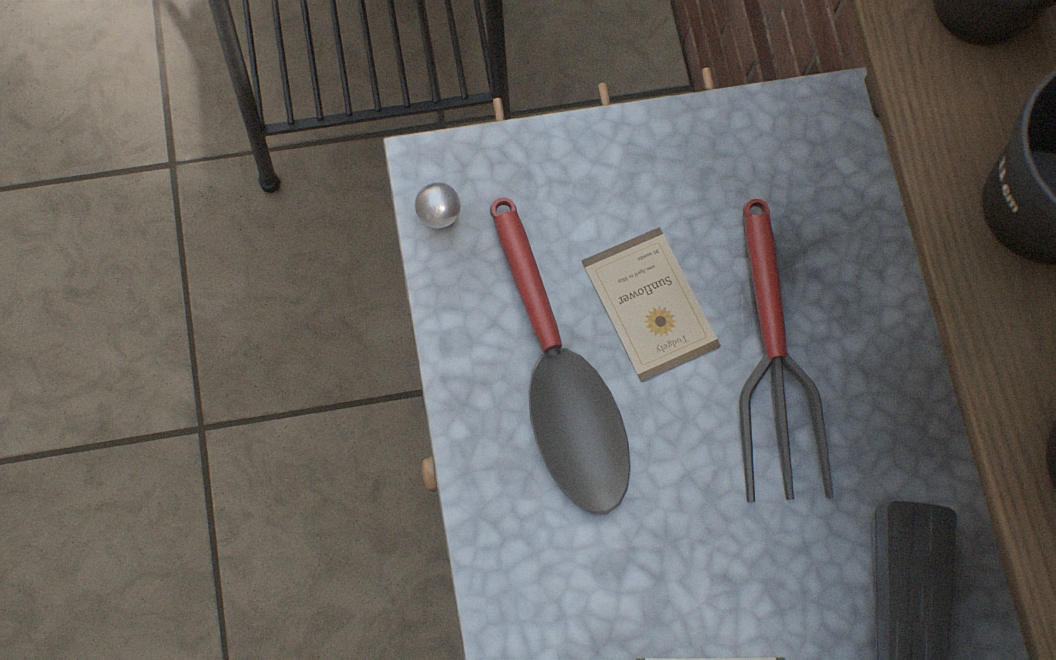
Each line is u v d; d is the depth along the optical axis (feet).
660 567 3.593
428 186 3.765
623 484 3.584
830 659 3.537
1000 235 2.618
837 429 3.724
